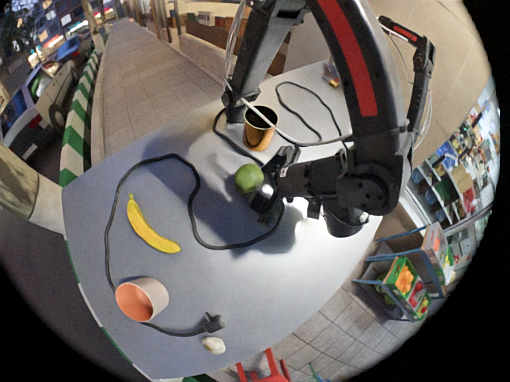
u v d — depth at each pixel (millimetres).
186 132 439
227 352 105
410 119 291
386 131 83
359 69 90
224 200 326
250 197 242
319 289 195
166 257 242
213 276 226
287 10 148
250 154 388
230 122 462
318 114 502
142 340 92
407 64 430
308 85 614
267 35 187
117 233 255
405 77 476
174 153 386
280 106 517
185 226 287
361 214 138
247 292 206
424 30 229
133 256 230
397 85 78
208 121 466
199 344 116
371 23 66
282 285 212
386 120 82
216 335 137
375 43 68
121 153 387
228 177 360
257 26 181
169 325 141
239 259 250
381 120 86
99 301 129
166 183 343
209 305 185
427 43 147
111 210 278
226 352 105
